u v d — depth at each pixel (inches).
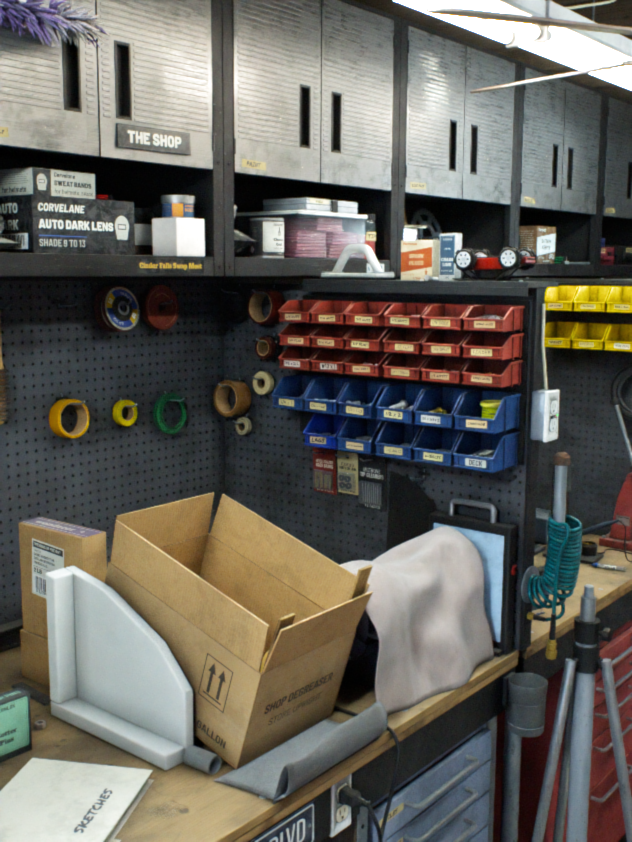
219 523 80.66
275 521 105.97
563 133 140.25
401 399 92.20
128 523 73.58
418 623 79.20
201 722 68.85
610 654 108.69
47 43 68.86
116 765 67.75
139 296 97.69
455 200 133.24
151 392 100.21
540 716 85.83
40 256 74.01
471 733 85.93
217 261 88.64
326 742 65.60
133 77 79.12
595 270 153.56
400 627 75.28
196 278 103.53
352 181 102.98
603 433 125.58
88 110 76.03
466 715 82.68
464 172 120.28
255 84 90.08
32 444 89.56
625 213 160.80
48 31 68.99
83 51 75.13
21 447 88.67
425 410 88.00
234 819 61.16
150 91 80.55
